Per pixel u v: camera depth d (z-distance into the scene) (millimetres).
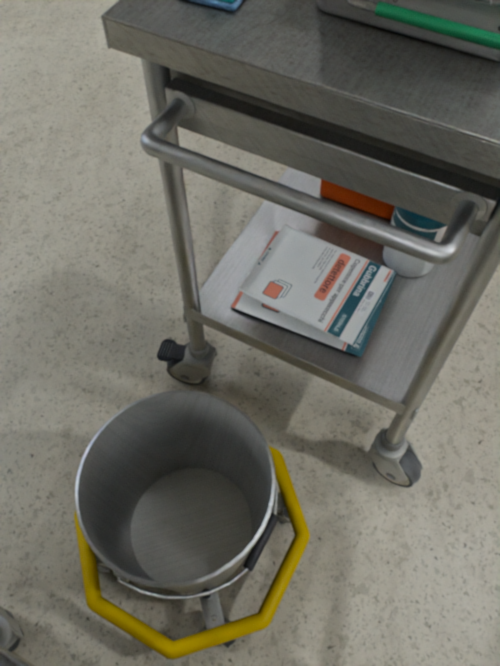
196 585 895
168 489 1137
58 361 1393
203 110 700
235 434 996
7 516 1201
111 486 999
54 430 1301
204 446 1087
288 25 621
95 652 1072
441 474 1247
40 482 1239
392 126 564
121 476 1027
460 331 786
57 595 1123
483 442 1285
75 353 1404
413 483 1177
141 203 1663
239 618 1101
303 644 1078
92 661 1064
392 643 1079
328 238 1226
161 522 1104
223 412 967
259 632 1089
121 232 1606
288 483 1120
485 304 1478
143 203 1663
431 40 598
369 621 1098
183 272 1004
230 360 1394
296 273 1131
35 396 1345
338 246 1215
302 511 1206
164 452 1089
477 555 1160
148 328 1442
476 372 1376
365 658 1066
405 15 553
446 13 567
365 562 1154
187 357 1251
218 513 1113
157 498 1128
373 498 1220
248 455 1003
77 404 1334
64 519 1198
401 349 1084
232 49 598
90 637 1085
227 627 991
